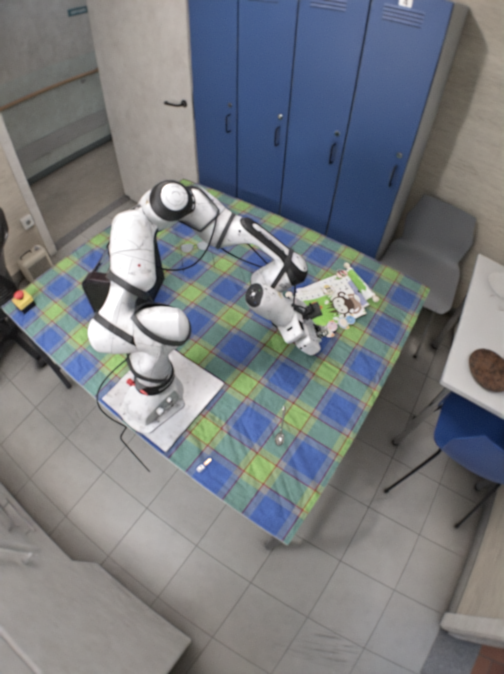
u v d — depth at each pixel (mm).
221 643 1234
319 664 1184
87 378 1168
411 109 1206
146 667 716
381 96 1234
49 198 3104
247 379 1195
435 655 1178
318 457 1043
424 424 1881
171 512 1574
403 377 2060
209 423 1097
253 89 1512
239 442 1065
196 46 1472
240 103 1605
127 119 2340
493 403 1159
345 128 1424
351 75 1235
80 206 3005
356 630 1271
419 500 1629
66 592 836
